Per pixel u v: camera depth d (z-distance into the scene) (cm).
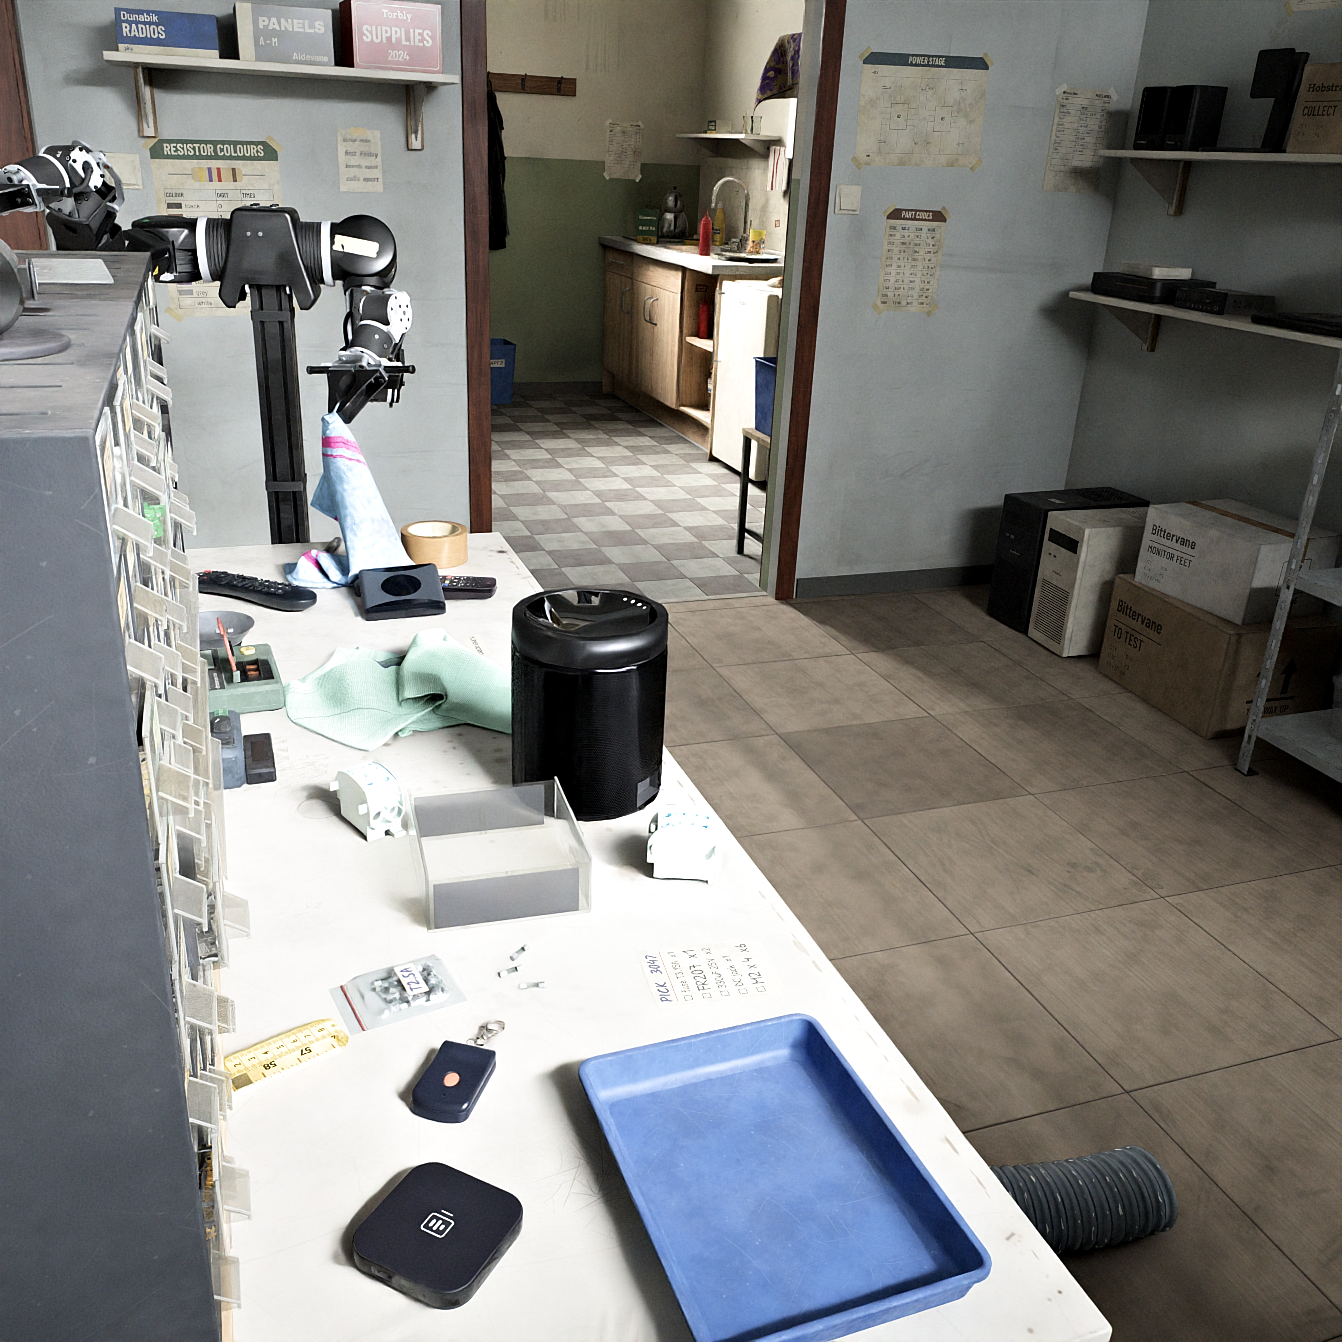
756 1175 78.0
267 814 117.3
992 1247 74.0
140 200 303.1
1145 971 226.8
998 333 399.3
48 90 288.2
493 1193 73.9
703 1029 91.3
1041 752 310.5
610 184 700.9
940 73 359.4
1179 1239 169.8
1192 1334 155.9
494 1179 77.1
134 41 272.7
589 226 705.9
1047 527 371.5
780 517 398.6
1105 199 393.8
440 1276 68.3
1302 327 299.8
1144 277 359.1
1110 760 308.1
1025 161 379.3
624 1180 74.0
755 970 98.1
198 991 68.4
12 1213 48.1
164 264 191.1
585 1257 72.0
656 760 120.4
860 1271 71.6
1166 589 336.6
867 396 391.9
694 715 321.5
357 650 152.7
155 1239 50.8
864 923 237.0
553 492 523.8
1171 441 381.2
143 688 48.9
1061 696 344.7
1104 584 363.9
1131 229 389.0
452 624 165.9
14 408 40.9
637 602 121.2
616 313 703.5
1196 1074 201.6
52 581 39.7
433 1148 79.3
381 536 176.2
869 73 352.3
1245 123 343.2
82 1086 47.0
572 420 665.1
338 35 304.0
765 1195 76.6
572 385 737.0
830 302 375.3
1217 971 227.8
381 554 176.4
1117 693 348.6
